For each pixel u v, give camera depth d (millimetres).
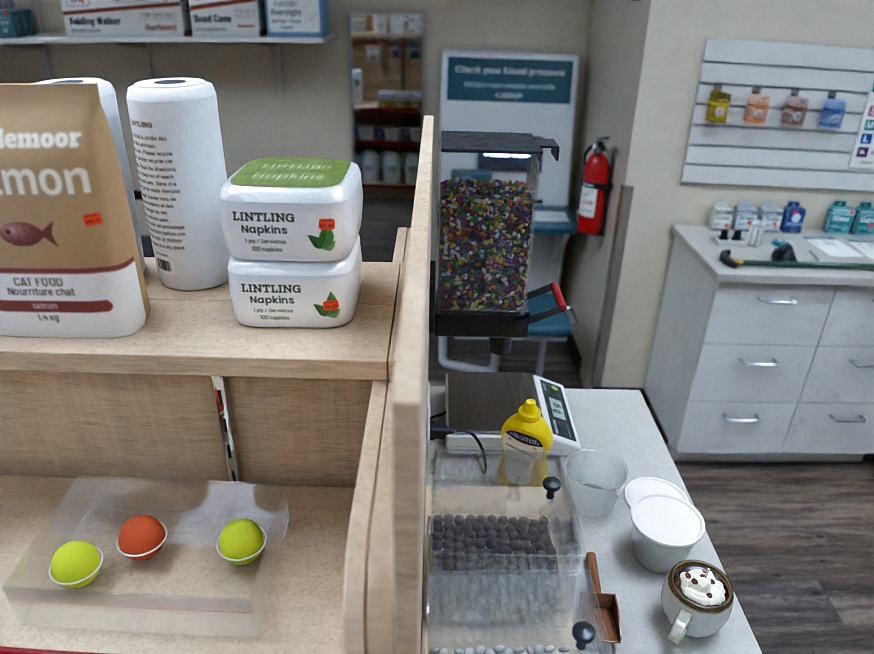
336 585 838
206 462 1005
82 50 3169
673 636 883
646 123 2431
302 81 3255
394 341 808
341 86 3268
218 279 928
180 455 999
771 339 2327
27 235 725
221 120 3343
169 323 833
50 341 783
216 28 2800
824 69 2325
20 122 685
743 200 2572
